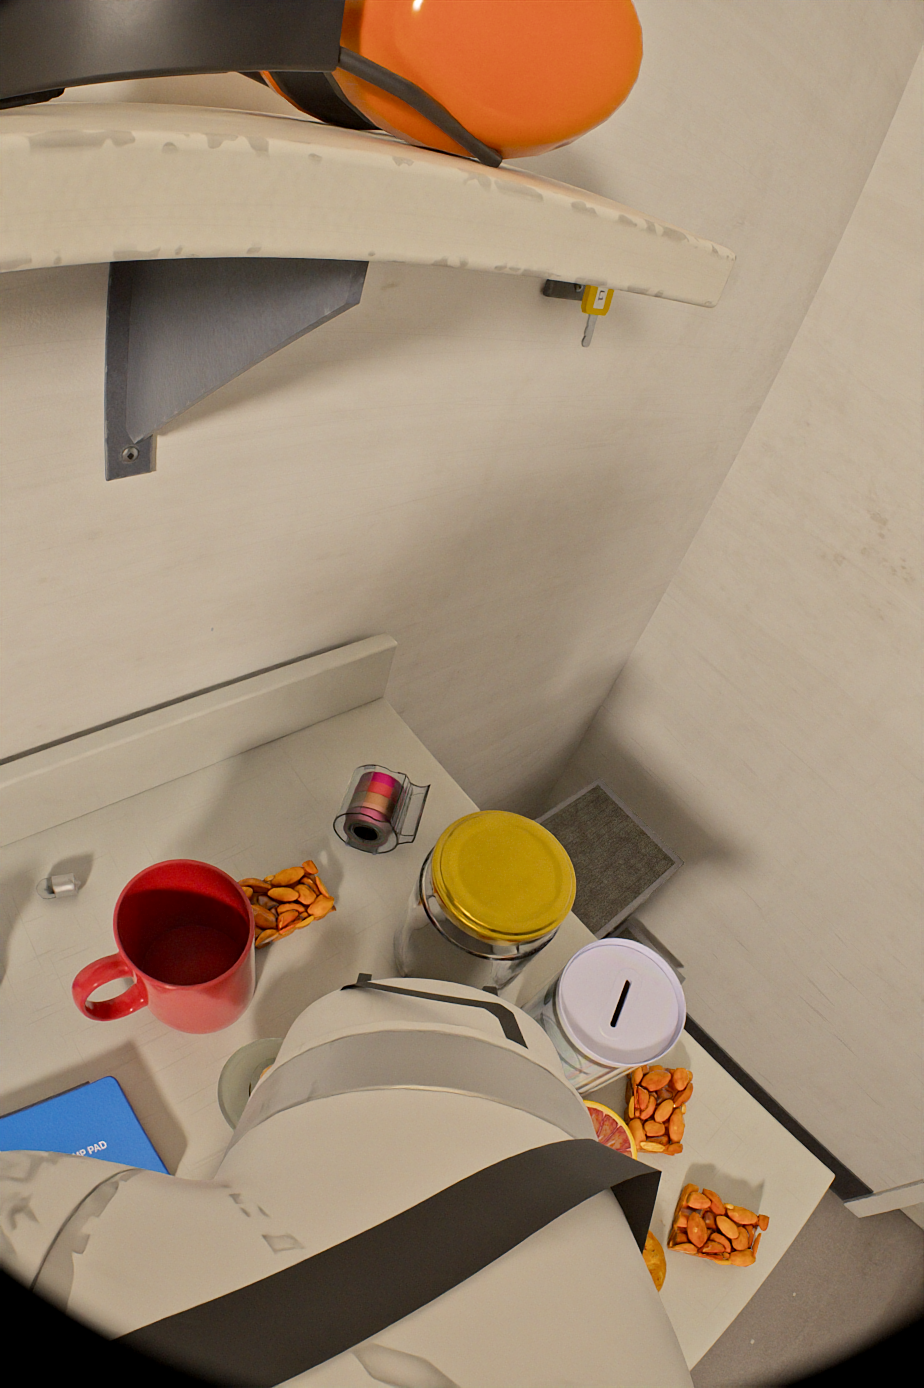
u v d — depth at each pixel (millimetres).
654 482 784
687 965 1231
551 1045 156
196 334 223
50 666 380
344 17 122
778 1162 378
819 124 515
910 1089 894
